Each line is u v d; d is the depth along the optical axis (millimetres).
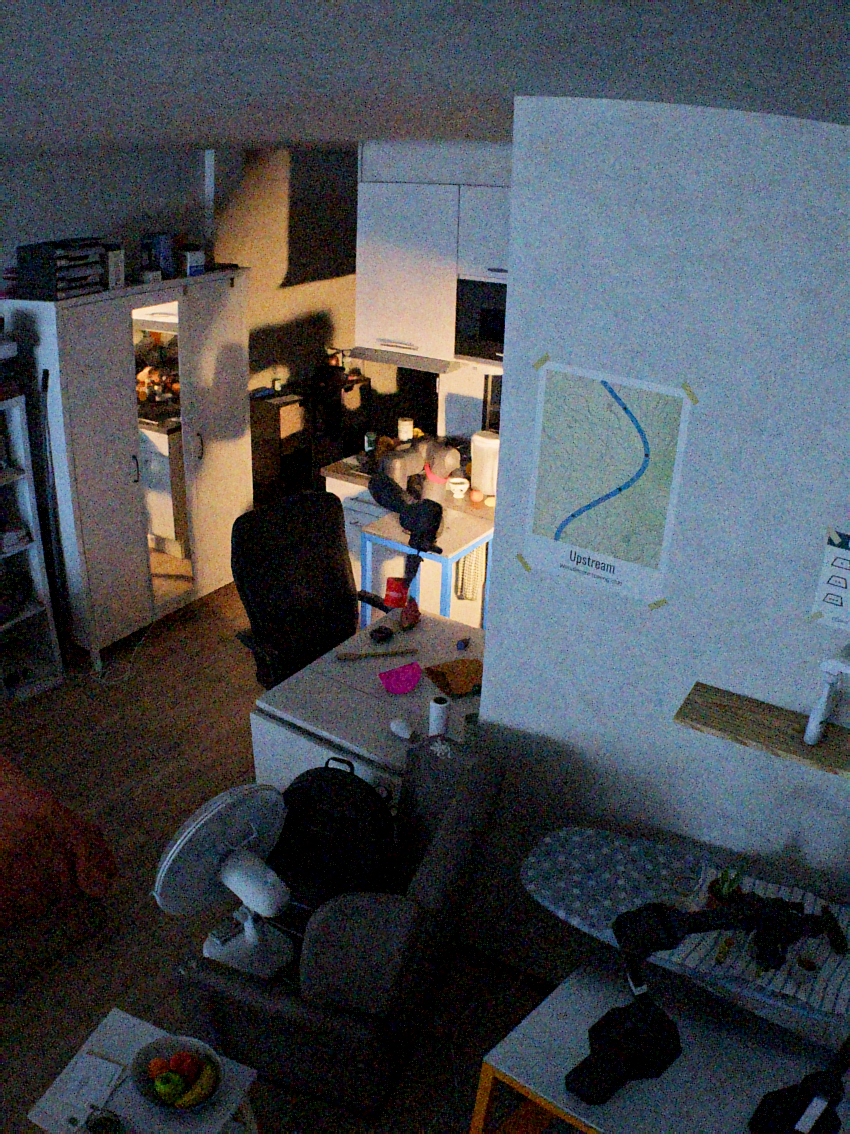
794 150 1422
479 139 3611
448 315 4080
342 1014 1883
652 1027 1498
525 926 2522
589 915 1831
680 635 1927
